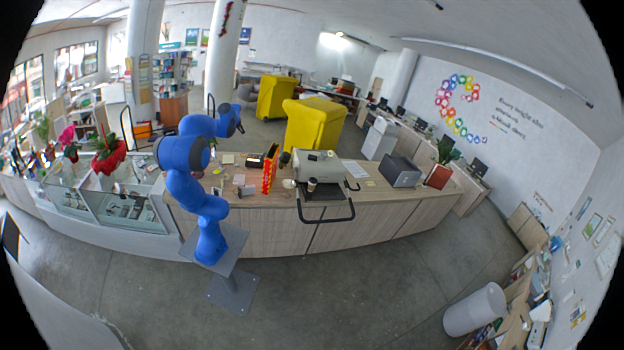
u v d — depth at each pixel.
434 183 1.978
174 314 0.978
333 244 1.871
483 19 1.542
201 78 7.023
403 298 1.643
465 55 3.907
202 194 0.602
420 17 3.120
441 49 4.755
